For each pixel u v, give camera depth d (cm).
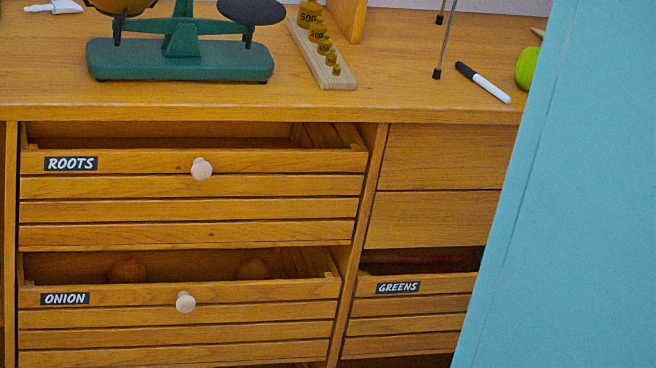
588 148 40.2
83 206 178.5
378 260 237.8
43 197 175.5
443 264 242.4
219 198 185.6
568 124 41.6
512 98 192.6
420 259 240.0
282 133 221.7
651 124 36.4
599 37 39.3
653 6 36.1
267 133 220.8
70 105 166.0
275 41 195.0
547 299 43.2
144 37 188.0
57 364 194.5
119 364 198.3
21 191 173.8
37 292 185.0
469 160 195.0
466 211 201.1
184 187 181.9
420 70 195.3
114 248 184.6
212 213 186.2
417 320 212.3
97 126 209.4
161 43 179.9
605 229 39.2
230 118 175.0
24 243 179.1
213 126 216.5
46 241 180.1
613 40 38.5
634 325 37.4
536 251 44.0
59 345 192.3
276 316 202.2
